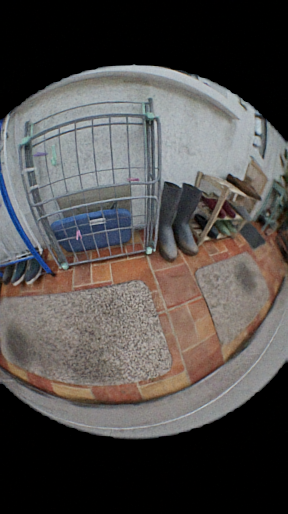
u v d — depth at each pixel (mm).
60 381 199
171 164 477
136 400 187
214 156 429
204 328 408
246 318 382
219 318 422
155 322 441
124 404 167
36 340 314
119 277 588
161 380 264
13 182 277
